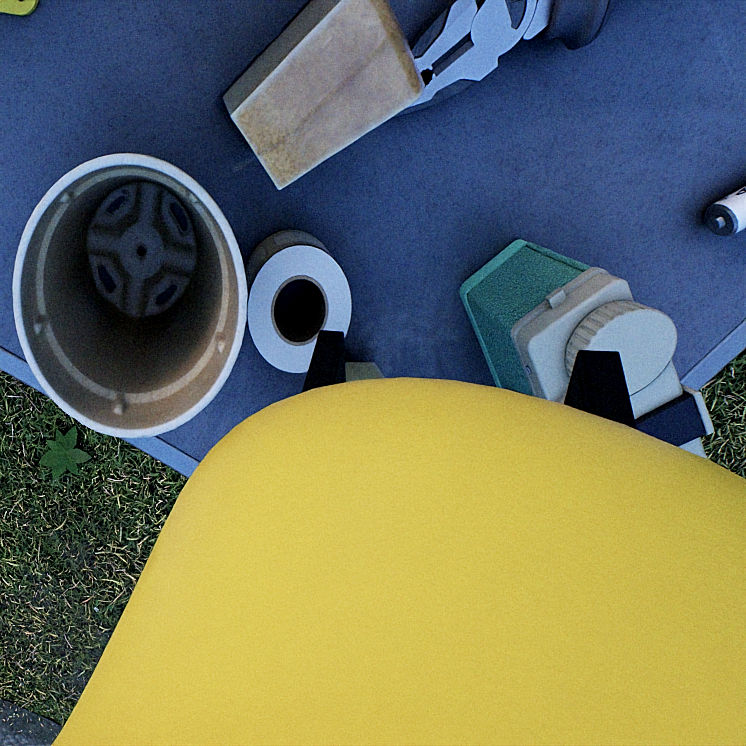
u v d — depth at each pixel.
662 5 0.186
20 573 1.197
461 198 0.232
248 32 0.231
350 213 0.251
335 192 0.249
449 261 0.245
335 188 0.248
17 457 1.081
